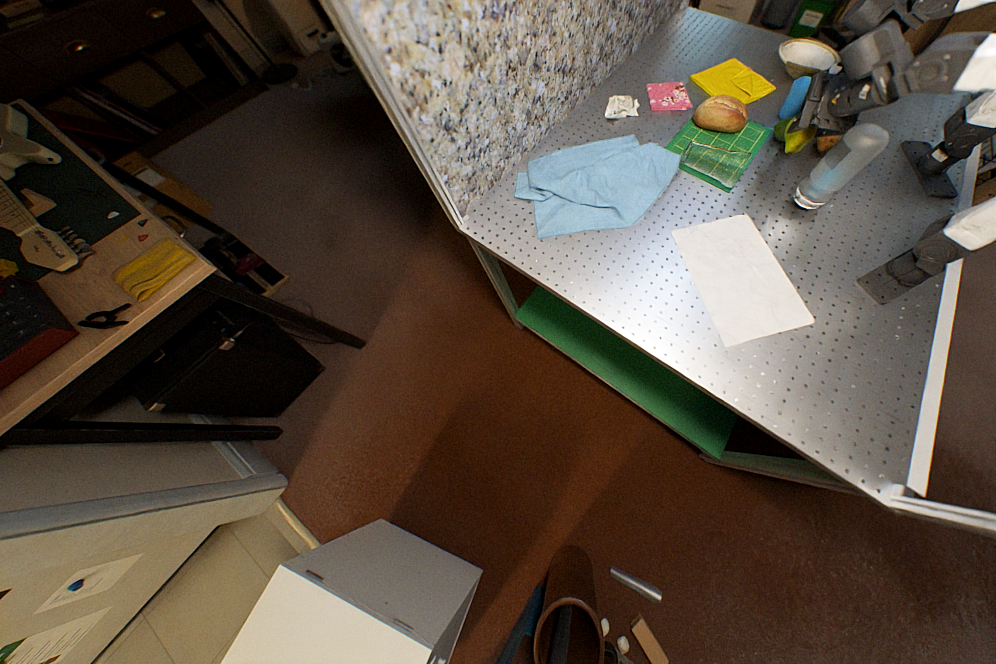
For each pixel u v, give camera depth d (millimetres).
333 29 2818
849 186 822
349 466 1284
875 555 1137
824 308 670
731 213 787
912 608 1073
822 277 704
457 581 972
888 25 491
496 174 820
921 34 2212
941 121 930
